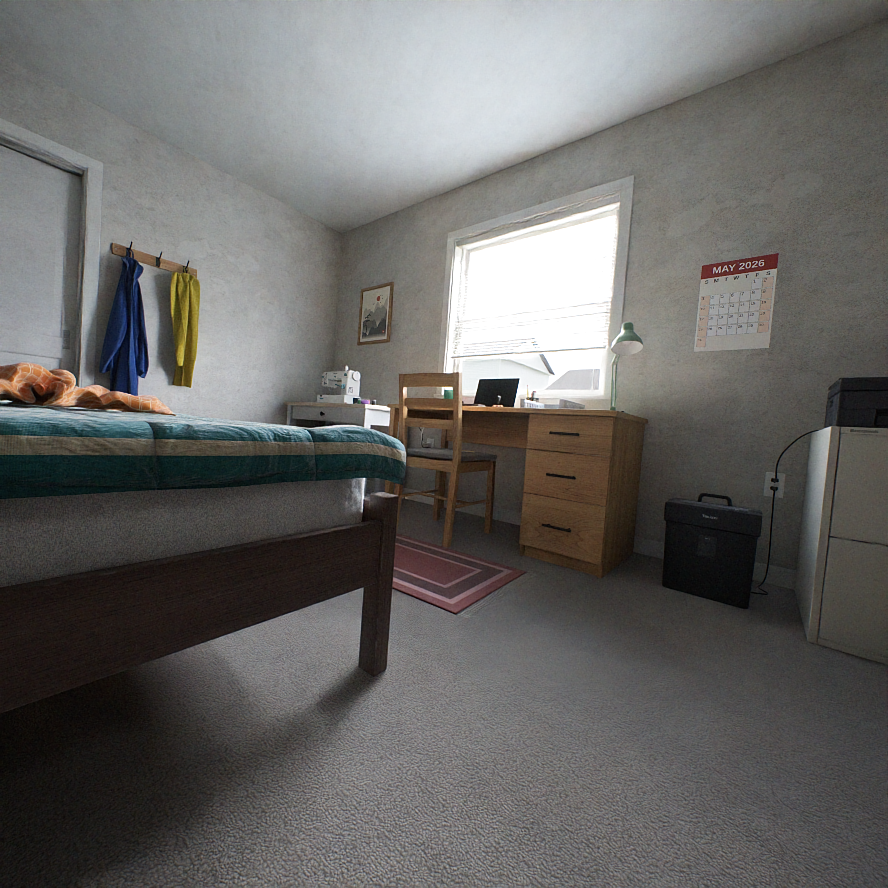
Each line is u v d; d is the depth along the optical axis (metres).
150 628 0.598
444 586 1.531
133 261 2.628
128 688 0.865
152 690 0.865
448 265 3.071
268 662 0.992
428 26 1.837
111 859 0.539
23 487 0.471
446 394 2.328
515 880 0.549
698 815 0.666
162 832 0.578
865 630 1.230
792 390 1.825
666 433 2.140
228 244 3.135
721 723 0.892
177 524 0.644
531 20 1.776
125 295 2.583
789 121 1.848
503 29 1.825
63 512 0.536
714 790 0.717
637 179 2.252
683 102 2.118
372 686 0.930
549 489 1.893
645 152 2.229
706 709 0.936
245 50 2.027
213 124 2.568
